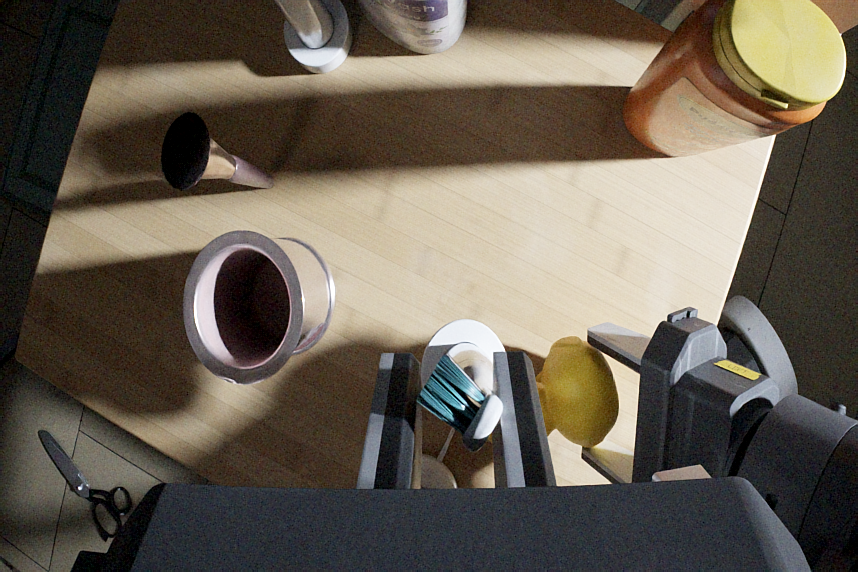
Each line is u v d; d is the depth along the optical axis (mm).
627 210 509
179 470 1335
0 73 1313
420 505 96
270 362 402
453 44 507
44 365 521
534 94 508
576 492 97
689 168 508
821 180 1295
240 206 514
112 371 520
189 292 401
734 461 342
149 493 99
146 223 515
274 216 514
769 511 98
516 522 93
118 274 517
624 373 514
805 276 1302
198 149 338
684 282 511
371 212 512
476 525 93
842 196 1295
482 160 510
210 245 399
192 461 521
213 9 509
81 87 1306
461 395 141
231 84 511
